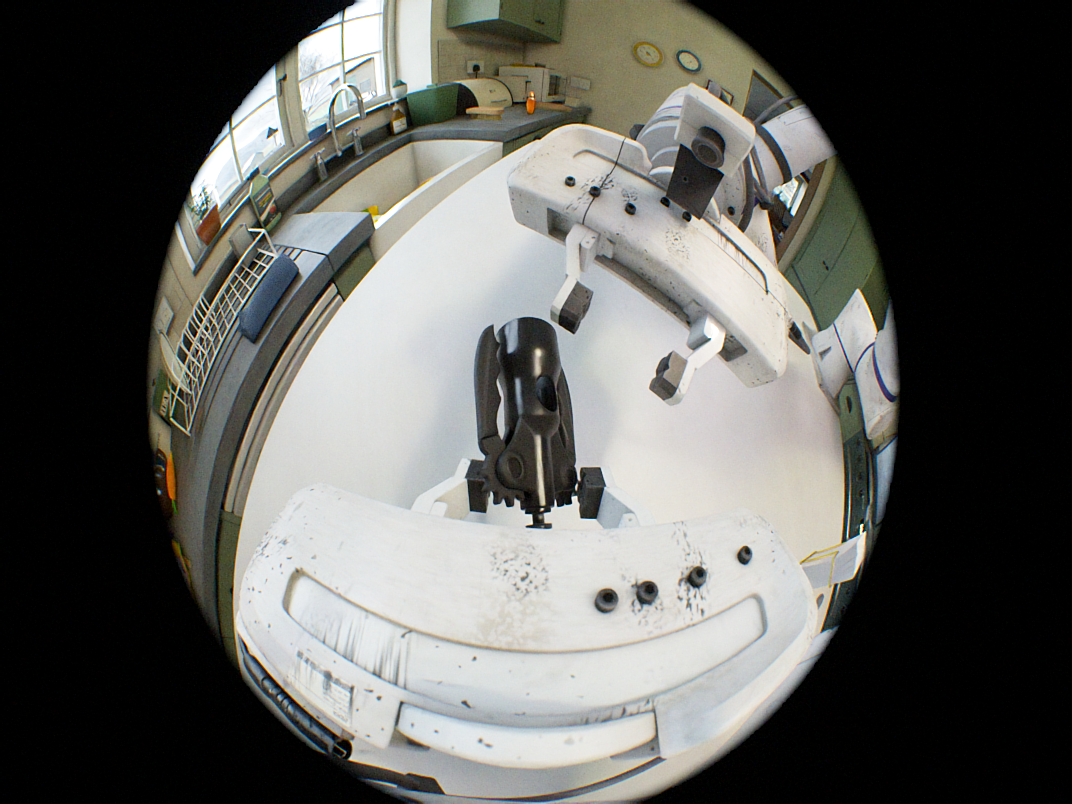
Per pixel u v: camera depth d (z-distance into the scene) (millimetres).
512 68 878
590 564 62
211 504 122
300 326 313
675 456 247
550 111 899
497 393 118
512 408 122
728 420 268
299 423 232
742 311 95
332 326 292
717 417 269
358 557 54
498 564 62
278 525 51
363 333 289
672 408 270
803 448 253
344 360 271
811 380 329
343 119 552
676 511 222
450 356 280
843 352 232
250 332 214
